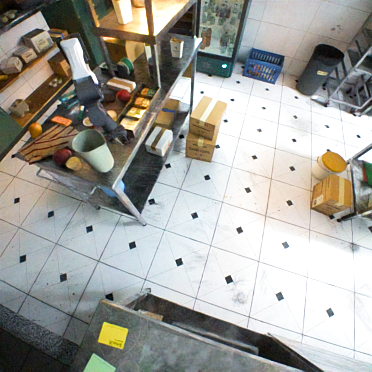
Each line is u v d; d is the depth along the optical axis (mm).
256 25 2277
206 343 559
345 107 2430
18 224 1581
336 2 1803
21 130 1930
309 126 2224
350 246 1591
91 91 568
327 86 2391
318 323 1329
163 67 1173
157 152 1603
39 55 1891
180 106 1933
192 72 1598
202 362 537
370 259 1545
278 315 1350
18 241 1518
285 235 1620
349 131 2224
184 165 1904
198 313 1145
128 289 1398
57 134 899
